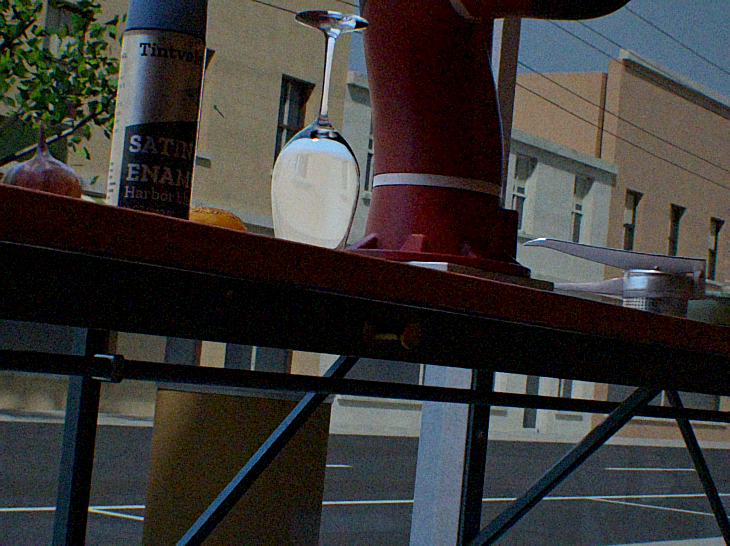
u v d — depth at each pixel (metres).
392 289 1.395
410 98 1.679
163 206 1.288
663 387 1.963
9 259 1.098
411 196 1.673
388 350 1.476
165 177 1.289
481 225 1.680
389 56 1.682
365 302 1.443
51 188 1.216
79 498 1.485
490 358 1.625
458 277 1.482
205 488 4.971
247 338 1.309
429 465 2.253
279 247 1.265
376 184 1.715
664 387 1.965
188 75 1.301
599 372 1.822
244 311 1.305
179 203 1.298
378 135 1.714
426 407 2.265
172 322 1.235
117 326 1.186
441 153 1.671
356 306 1.431
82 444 1.485
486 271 1.648
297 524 5.053
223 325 1.284
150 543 5.078
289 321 1.354
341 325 1.414
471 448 2.224
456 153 1.672
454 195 1.669
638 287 2.092
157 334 1.222
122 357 1.482
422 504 2.253
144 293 1.208
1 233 1.033
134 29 1.303
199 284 1.258
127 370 1.491
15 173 1.221
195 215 1.435
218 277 1.277
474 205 1.677
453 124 1.676
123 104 1.299
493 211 1.697
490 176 1.693
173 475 5.027
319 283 1.310
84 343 1.490
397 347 1.487
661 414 2.447
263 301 1.324
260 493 4.978
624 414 2.114
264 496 4.982
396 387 1.857
